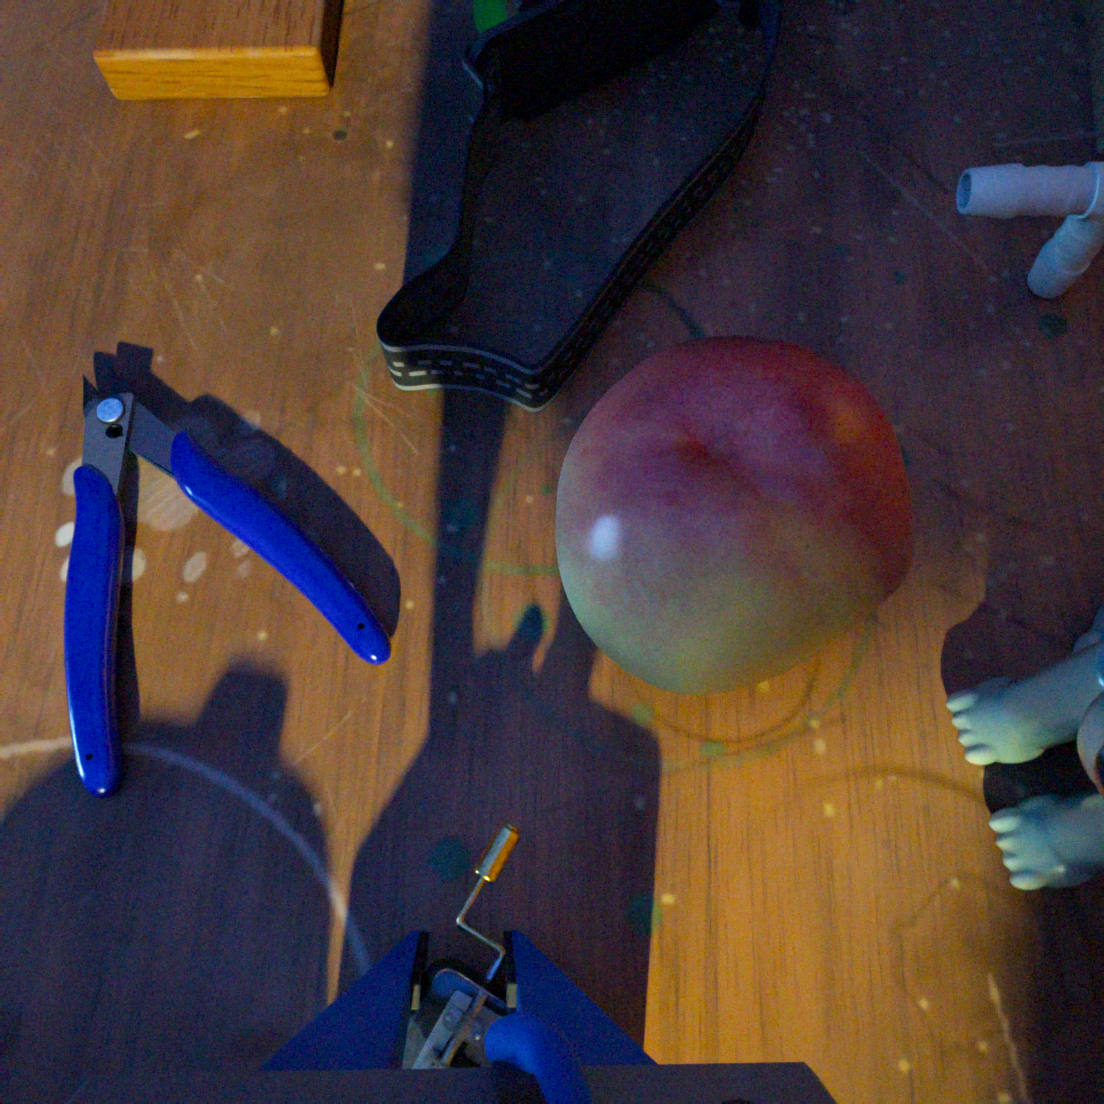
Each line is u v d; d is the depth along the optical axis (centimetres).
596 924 23.2
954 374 28.6
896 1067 22.0
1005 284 29.7
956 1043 22.1
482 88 28.8
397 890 23.6
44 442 28.4
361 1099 11.8
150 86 32.5
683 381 20.4
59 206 31.6
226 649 25.9
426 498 27.5
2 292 30.4
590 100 32.8
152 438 27.7
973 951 22.8
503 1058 12.7
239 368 29.2
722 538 19.2
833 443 19.3
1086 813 21.4
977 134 31.9
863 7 34.1
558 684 25.4
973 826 23.9
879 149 31.8
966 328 29.2
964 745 24.2
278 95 32.8
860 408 20.0
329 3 32.8
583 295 29.9
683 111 32.5
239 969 23.0
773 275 30.0
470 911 23.4
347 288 30.2
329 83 32.7
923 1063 22.0
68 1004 22.8
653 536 19.6
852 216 30.8
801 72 33.1
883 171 31.4
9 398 29.0
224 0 32.1
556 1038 11.9
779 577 19.4
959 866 23.5
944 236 30.4
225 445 28.2
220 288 30.3
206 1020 22.6
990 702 23.9
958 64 33.0
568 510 21.4
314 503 27.5
